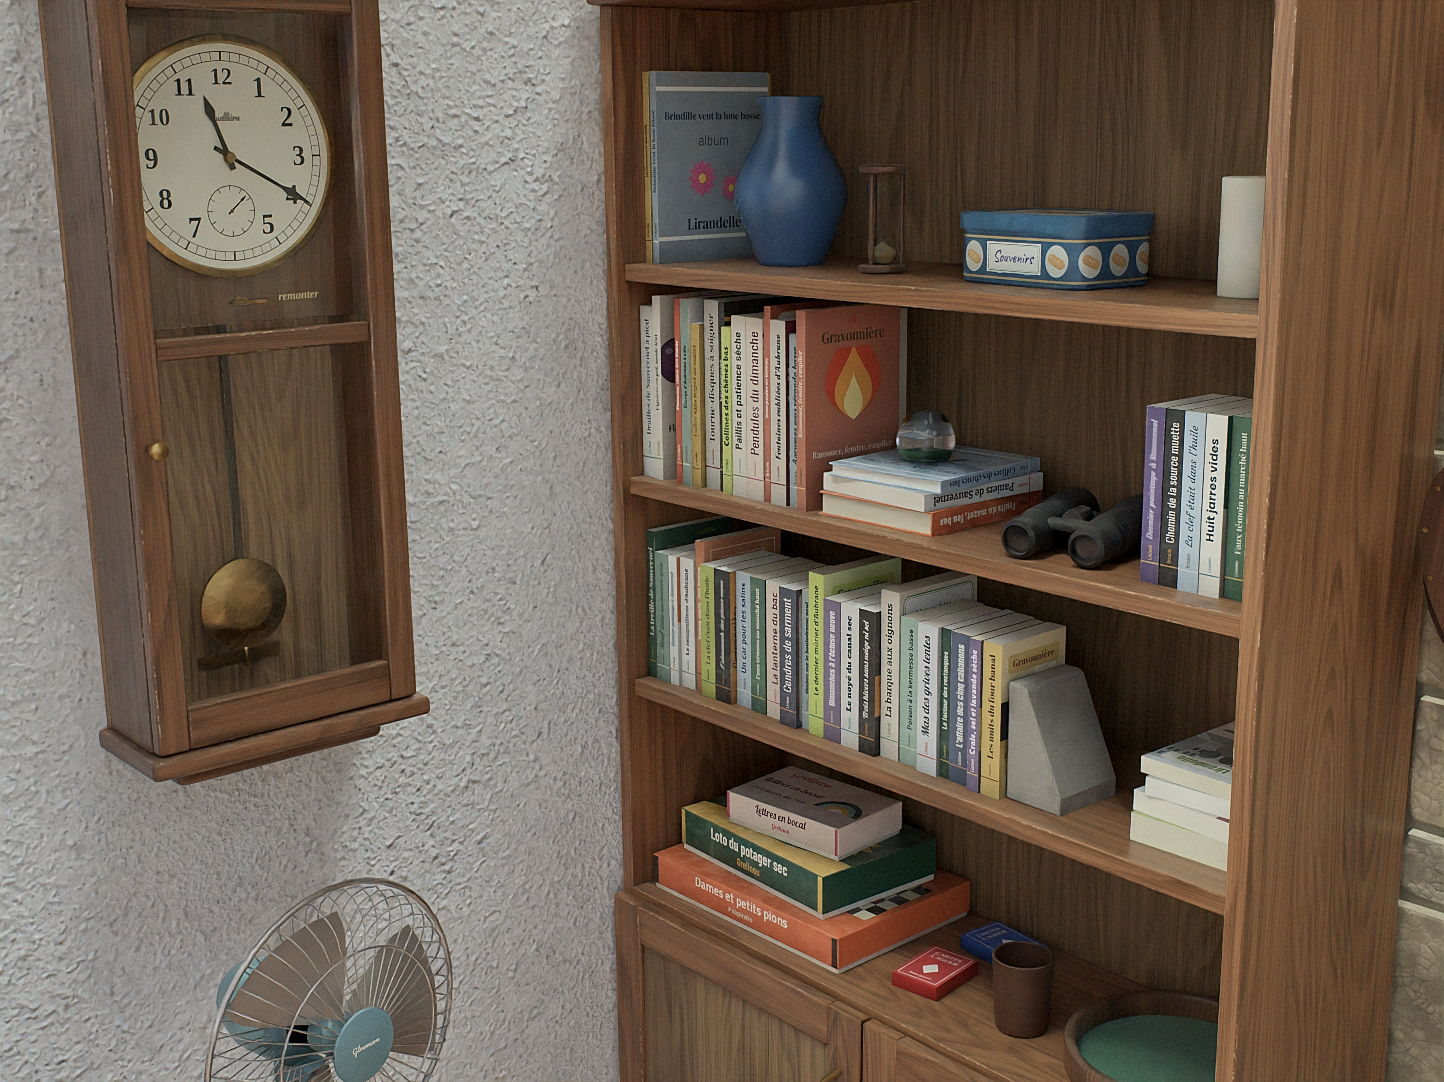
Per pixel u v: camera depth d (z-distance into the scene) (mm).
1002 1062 1960
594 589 2352
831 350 2066
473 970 2322
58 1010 1949
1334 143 1540
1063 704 1914
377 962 1878
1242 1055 1696
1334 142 1540
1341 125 1543
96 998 1976
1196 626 1658
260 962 1777
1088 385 2057
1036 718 1883
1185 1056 1952
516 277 2189
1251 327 1563
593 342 2284
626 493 2307
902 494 1967
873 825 2274
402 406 2112
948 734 1979
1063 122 2025
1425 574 1729
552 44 2168
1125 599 1717
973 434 2206
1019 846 2256
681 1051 2377
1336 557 1659
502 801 2308
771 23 2340
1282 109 1493
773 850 2271
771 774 2414
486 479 2209
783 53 2359
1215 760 1790
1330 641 1677
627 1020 2454
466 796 2268
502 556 2244
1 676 1847
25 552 1842
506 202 2162
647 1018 2428
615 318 2255
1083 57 1990
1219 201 1885
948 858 2359
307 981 1780
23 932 1908
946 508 1962
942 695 1977
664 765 2430
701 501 2198
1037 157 2062
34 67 1768
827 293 1968
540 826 2357
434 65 2065
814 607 2107
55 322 1824
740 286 2078
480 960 2327
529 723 2317
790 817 2279
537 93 2166
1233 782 1639
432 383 2134
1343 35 1522
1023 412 2138
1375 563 1710
